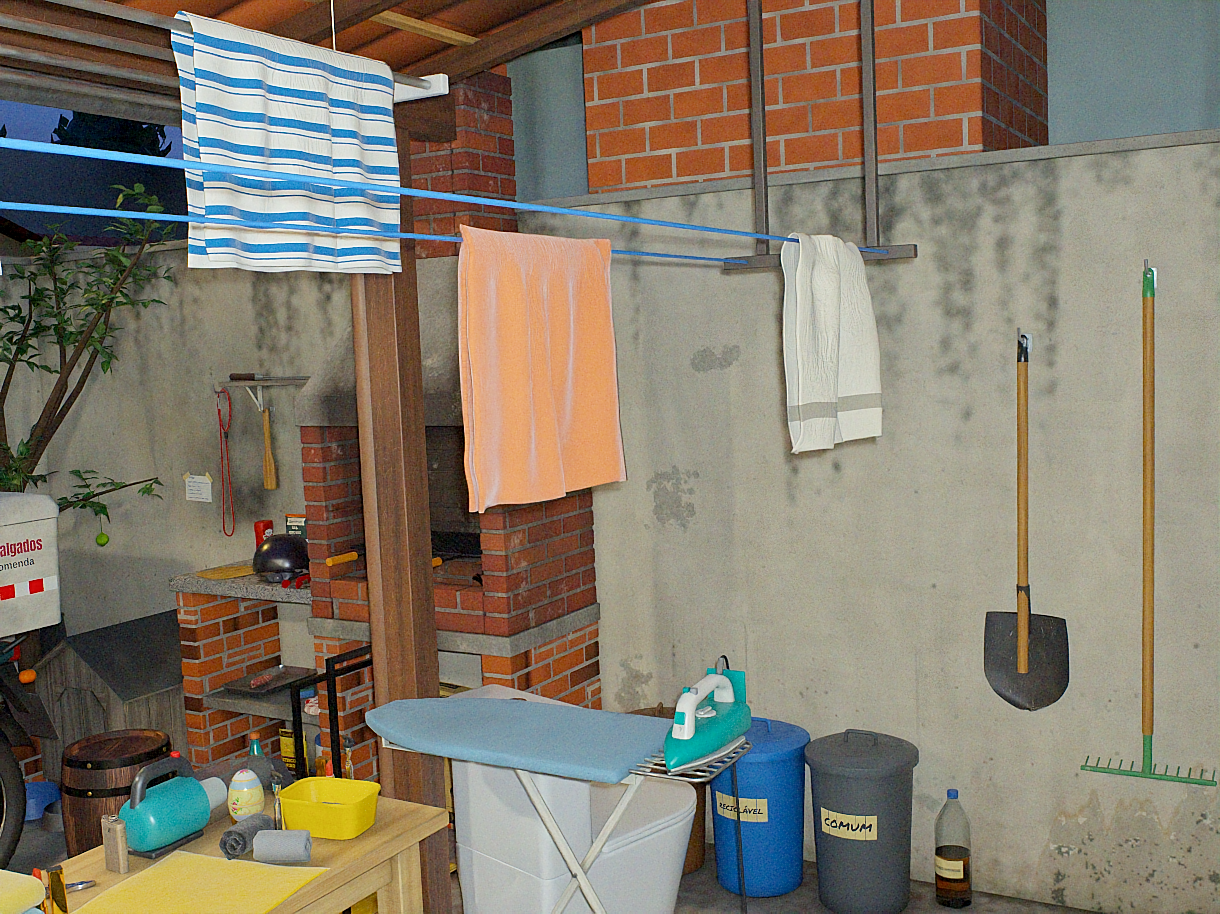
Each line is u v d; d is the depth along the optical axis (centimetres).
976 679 361.5
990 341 349.9
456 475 440.7
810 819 392.4
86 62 183.6
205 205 166.0
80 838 383.6
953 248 352.4
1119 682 341.6
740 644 398.5
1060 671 343.1
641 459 409.7
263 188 175.2
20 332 551.7
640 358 406.1
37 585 369.9
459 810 316.2
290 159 179.0
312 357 477.0
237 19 260.4
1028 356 345.1
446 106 308.2
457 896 378.8
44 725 392.3
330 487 412.8
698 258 224.2
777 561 389.2
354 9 251.9
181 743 476.0
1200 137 316.2
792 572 387.0
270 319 486.0
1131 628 338.6
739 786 366.1
